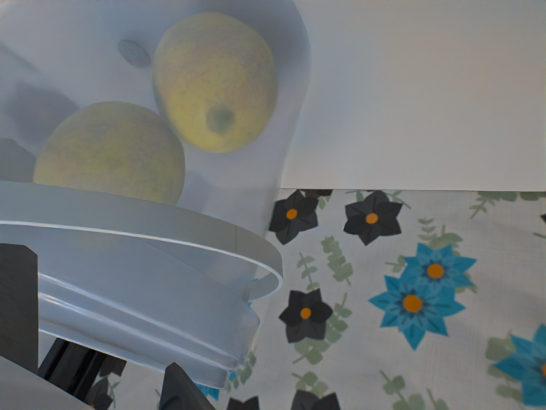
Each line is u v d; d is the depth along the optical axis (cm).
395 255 30.6
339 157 32.5
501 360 23.8
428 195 32.1
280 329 32.0
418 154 28.8
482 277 26.7
